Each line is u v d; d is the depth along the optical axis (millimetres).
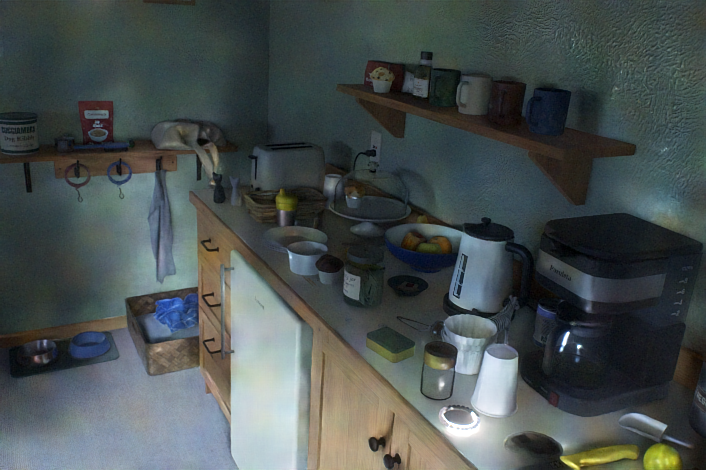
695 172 1315
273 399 1891
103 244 3128
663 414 1263
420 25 2083
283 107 3133
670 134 1354
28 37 2706
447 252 1882
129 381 2848
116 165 3017
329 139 2739
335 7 2567
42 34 2726
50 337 3134
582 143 1399
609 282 1136
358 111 2496
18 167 2844
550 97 1438
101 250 3133
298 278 1773
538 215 1714
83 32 2798
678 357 1371
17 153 2648
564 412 1249
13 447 2399
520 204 1769
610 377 1300
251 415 2095
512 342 1503
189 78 3074
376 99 1943
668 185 1372
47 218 2969
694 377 1343
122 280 3230
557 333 1211
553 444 1153
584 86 1537
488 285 1550
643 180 1423
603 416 1244
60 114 2857
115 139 3001
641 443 1172
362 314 1591
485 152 1873
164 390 2800
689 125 1315
